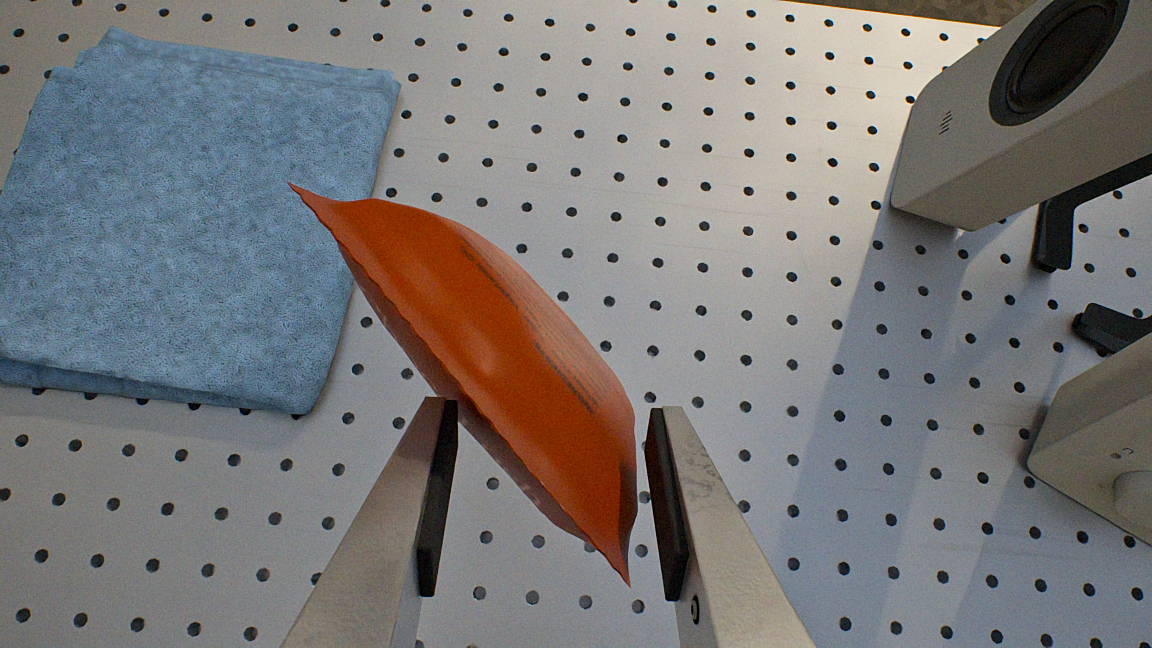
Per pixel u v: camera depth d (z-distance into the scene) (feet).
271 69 1.394
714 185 1.415
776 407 1.284
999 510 1.256
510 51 1.477
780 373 1.304
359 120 1.340
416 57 1.456
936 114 1.402
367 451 1.208
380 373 1.251
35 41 1.404
